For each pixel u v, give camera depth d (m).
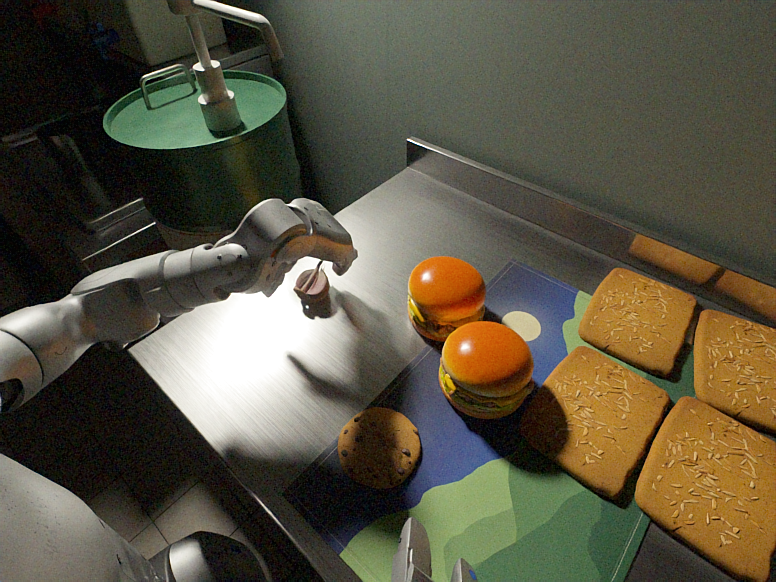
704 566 0.393
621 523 0.417
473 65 0.680
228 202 0.701
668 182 0.585
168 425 1.455
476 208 0.765
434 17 0.678
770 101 0.471
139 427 1.453
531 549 0.405
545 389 0.504
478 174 0.751
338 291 0.639
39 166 1.126
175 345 0.580
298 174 0.813
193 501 1.288
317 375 0.542
